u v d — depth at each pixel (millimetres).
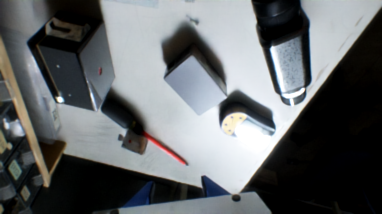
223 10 292
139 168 545
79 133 475
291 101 316
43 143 480
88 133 473
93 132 470
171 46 330
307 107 1390
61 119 451
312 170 1051
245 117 381
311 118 1277
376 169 758
